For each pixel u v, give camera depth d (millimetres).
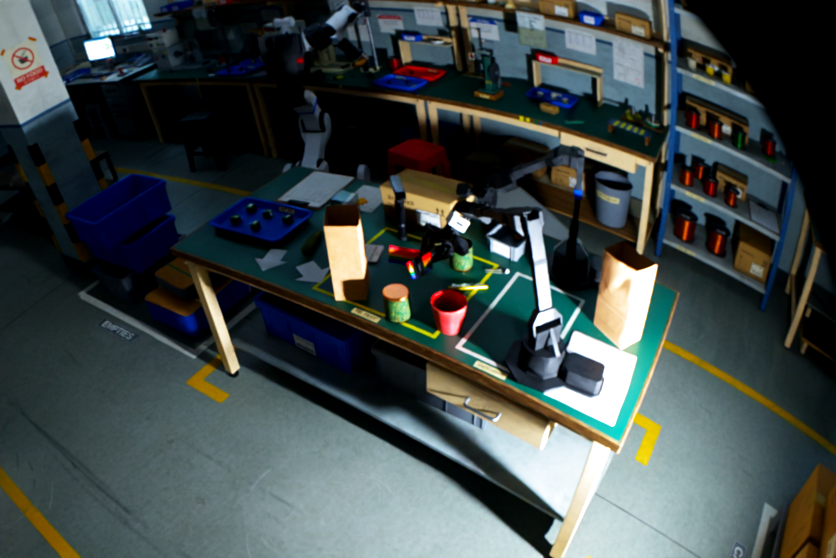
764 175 1820
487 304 1634
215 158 4366
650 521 1734
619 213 2565
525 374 1414
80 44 5973
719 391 1933
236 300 3127
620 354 1368
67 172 3318
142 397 2901
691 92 1924
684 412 1948
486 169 3332
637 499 1809
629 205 2758
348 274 1726
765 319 2050
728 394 1903
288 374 2736
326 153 4222
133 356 3131
